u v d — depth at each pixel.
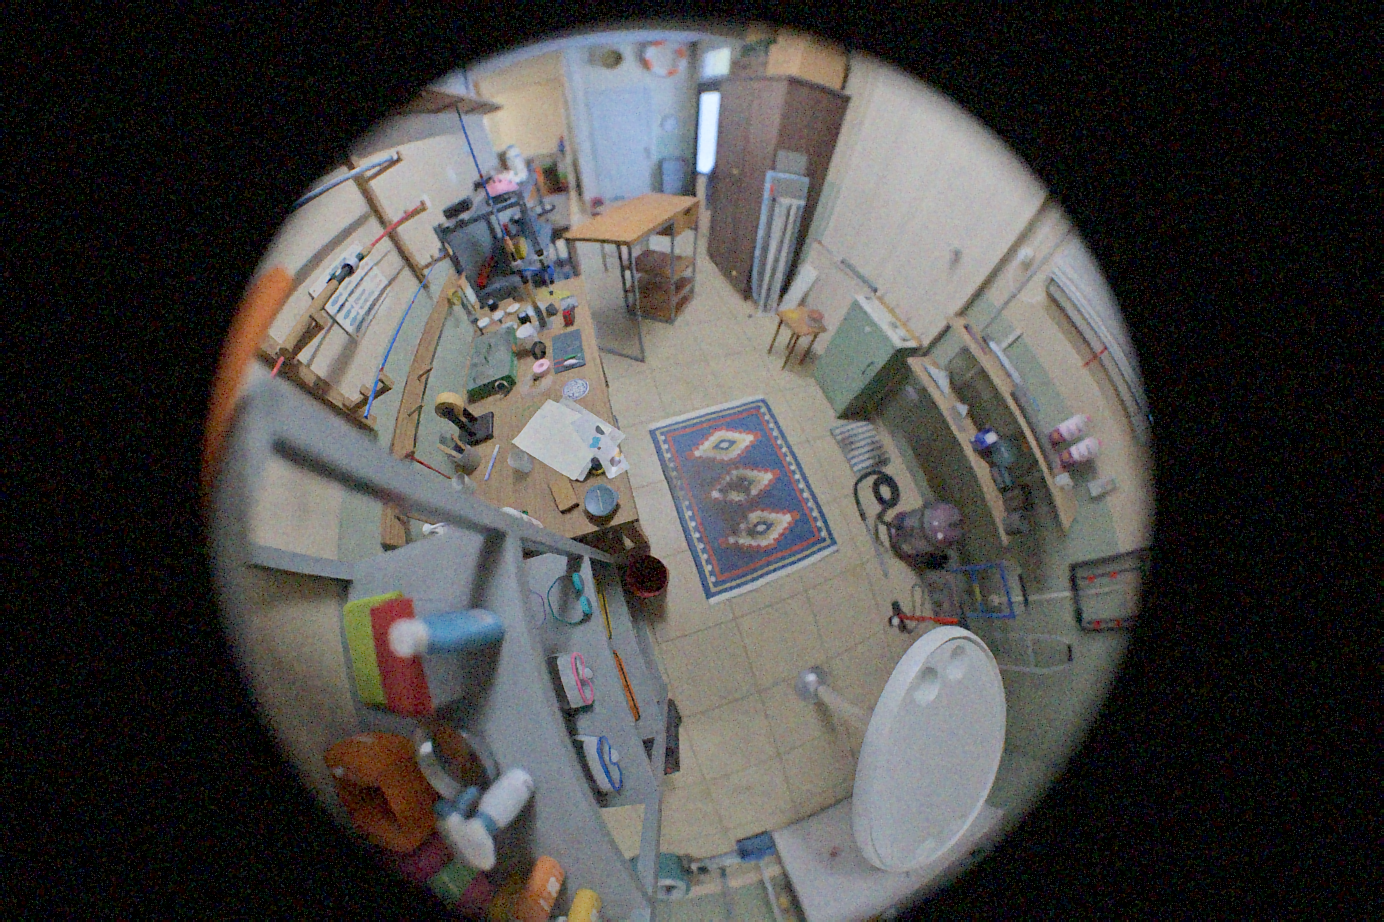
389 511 0.467
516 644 0.308
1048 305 0.433
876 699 1.261
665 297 1.996
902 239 0.977
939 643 0.504
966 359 1.002
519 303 1.101
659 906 0.631
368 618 0.284
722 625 1.451
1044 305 0.452
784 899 0.516
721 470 1.753
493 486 0.781
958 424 1.012
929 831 0.282
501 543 0.352
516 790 0.204
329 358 0.308
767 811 1.033
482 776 0.224
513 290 1.629
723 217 1.959
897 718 0.456
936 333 1.087
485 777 0.225
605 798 0.476
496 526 0.325
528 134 2.625
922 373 1.124
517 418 0.864
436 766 0.214
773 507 1.675
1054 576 0.661
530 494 0.774
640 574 1.538
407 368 0.599
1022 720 0.659
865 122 0.600
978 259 0.638
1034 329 0.555
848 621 1.442
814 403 1.958
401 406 0.552
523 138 2.669
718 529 1.628
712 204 1.993
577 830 0.214
